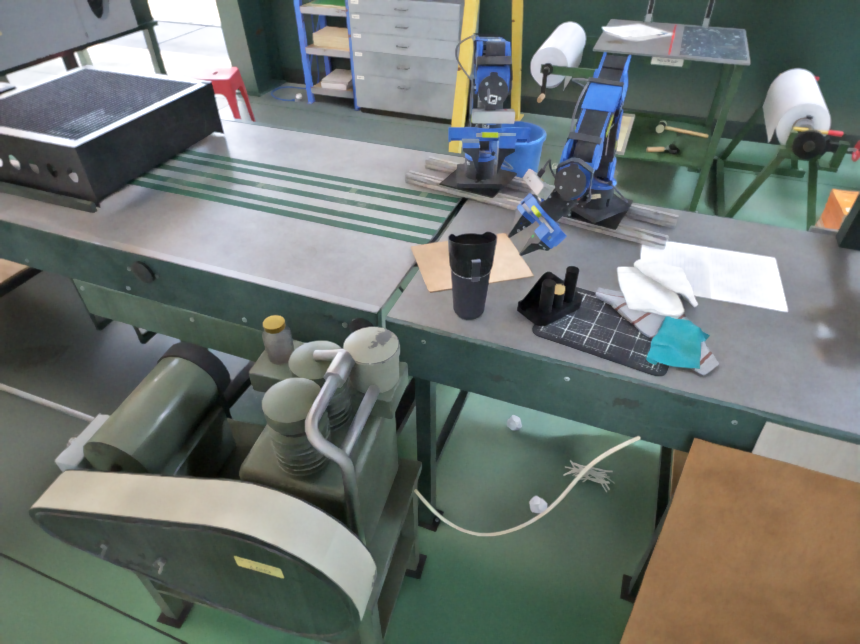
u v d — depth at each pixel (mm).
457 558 1835
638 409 1211
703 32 3373
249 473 1142
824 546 1158
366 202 1768
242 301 1508
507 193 1803
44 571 1813
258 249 1567
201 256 1543
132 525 1017
